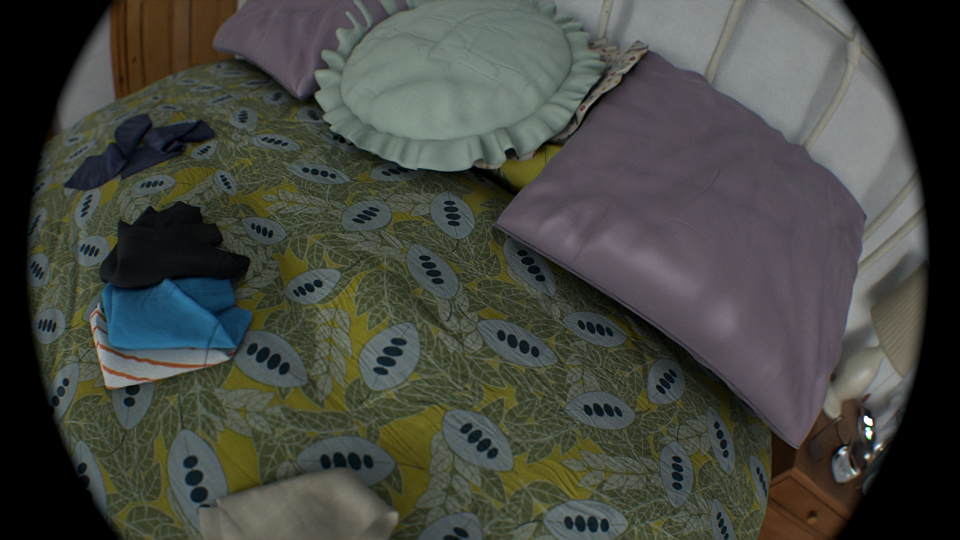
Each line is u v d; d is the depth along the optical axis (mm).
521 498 294
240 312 331
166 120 514
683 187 414
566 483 307
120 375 231
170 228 330
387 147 540
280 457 262
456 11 562
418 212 501
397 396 332
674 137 452
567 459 324
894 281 530
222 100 593
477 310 413
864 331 627
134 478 191
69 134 464
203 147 497
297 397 303
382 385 335
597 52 646
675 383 436
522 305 442
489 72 526
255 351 315
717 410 433
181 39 1372
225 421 263
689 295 386
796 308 363
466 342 378
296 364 324
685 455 363
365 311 372
